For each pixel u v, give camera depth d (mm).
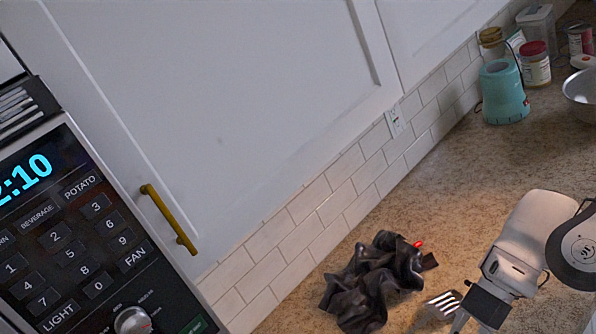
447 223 1211
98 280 501
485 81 1432
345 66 807
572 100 1245
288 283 1224
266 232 1150
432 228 1219
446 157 1457
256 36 685
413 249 1090
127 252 519
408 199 1361
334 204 1284
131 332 516
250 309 1158
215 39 645
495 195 1223
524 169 1260
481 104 1635
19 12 489
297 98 752
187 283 575
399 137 1412
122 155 583
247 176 716
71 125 462
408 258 1085
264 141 725
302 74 751
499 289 731
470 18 1004
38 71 510
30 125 445
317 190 1235
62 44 520
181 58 619
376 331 1022
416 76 920
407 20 888
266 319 1193
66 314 486
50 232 463
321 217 1261
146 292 541
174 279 562
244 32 672
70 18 528
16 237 447
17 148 436
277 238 1176
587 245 600
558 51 1722
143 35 583
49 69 516
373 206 1389
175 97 622
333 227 1296
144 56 588
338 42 788
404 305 1049
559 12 1943
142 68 589
